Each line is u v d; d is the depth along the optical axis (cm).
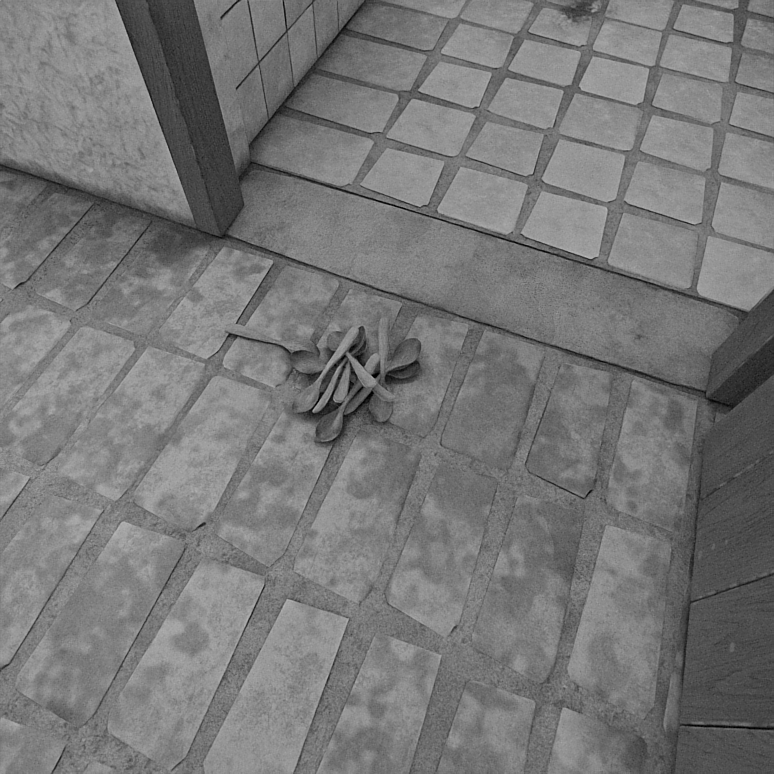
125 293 118.6
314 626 87.8
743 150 145.5
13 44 102.5
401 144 144.1
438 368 111.3
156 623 87.7
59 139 120.1
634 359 113.3
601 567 93.2
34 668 84.1
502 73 159.9
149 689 83.1
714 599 82.4
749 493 82.3
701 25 173.9
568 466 101.7
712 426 101.8
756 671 67.9
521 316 118.0
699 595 87.0
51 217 128.7
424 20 171.8
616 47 167.0
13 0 94.2
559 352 114.0
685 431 105.7
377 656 85.9
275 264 123.7
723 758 68.7
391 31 168.5
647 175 140.0
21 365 109.4
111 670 84.2
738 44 169.8
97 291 118.8
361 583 91.1
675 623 89.4
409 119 148.6
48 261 122.7
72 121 113.7
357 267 123.4
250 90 133.8
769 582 71.0
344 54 162.2
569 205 134.3
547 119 149.7
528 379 110.4
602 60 163.7
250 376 109.6
